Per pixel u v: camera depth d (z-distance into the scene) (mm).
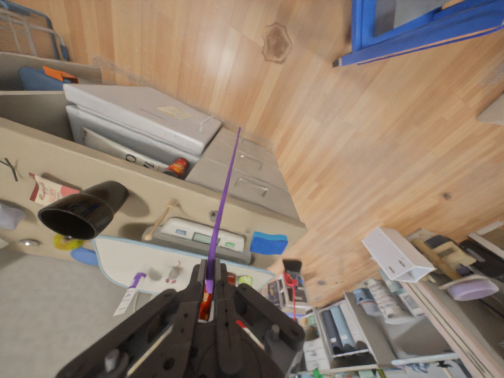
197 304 99
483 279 1249
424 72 825
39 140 258
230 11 681
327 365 2525
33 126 413
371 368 2021
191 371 70
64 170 291
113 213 275
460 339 1155
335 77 832
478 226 1639
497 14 271
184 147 550
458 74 832
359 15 559
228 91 864
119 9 673
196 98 882
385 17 518
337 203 1403
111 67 793
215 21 699
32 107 397
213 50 759
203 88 854
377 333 2340
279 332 94
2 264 433
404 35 426
